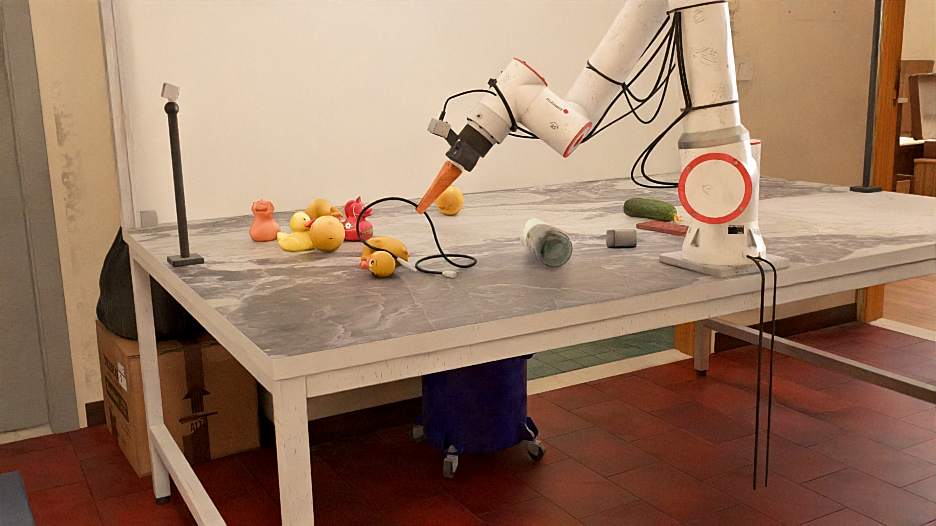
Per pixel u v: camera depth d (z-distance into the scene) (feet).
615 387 10.389
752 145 5.310
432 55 8.515
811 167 11.835
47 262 9.122
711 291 5.185
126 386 8.289
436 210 7.940
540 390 10.349
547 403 9.952
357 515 7.580
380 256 5.408
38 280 9.109
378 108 8.348
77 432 9.473
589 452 8.687
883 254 5.849
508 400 8.289
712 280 5.220
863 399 9.864
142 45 7.297
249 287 5.315
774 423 9.273
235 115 7.740
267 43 7.767
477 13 8.664
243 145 7.816
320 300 4.981
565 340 4.788
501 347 4.601
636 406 9.808
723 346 11.546
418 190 8.683
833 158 12.011
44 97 8.896
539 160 9.279
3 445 9.193
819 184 8.961
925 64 26.050
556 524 7.356
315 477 8.298
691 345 11.375
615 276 5.371
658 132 9.953
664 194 8.553
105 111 9.185
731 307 5.328
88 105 9.100
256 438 8.920
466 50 8.675
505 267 5.674
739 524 7.293
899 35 12.047
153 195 7.532
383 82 8.328
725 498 7.725
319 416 8.990
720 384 10.409
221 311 4.805
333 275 5.568
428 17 8.432
